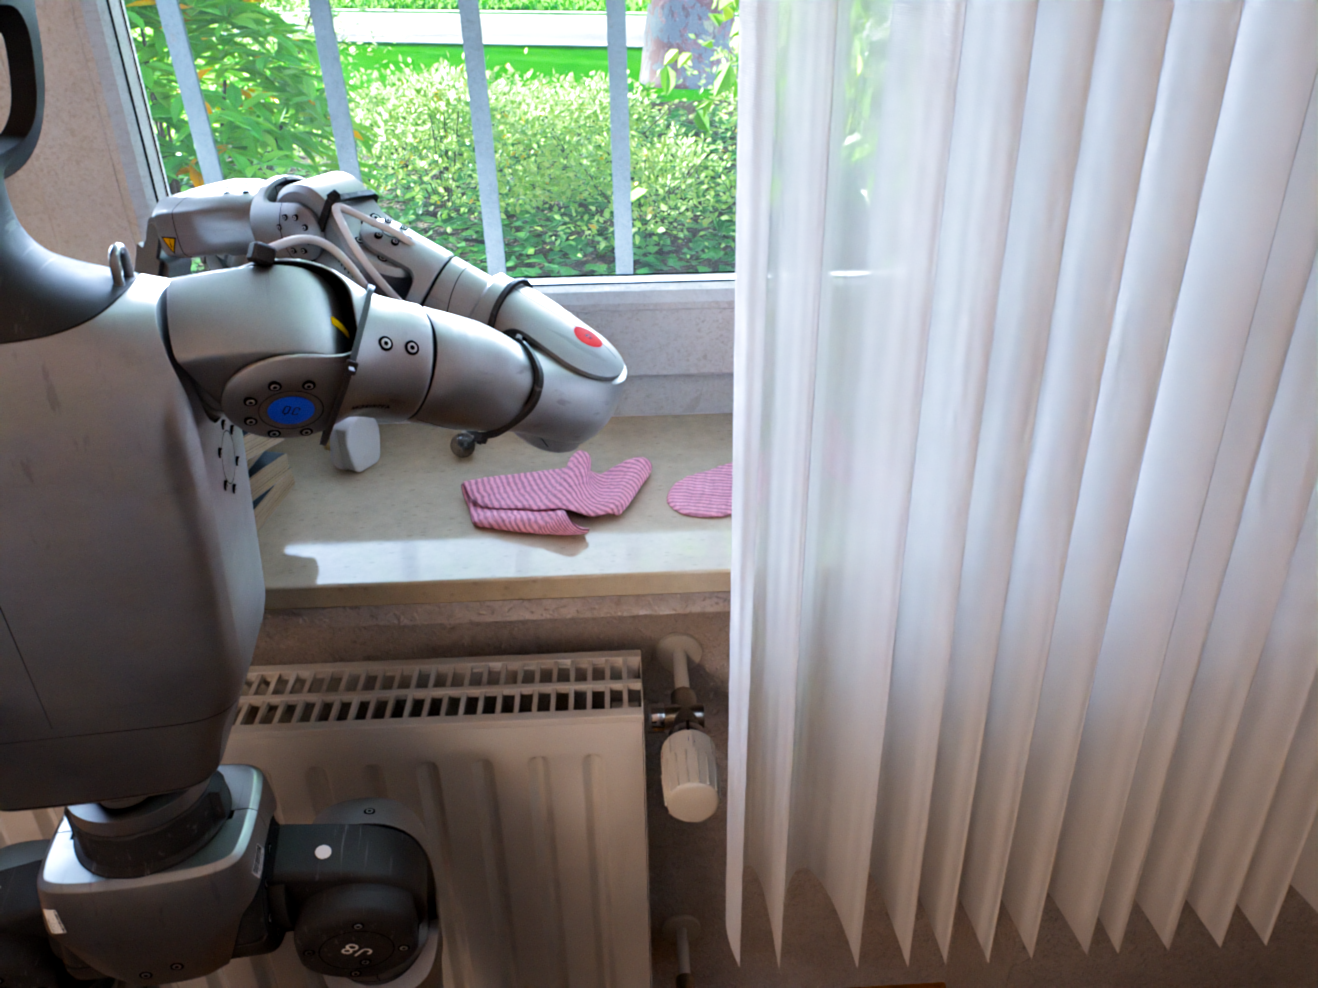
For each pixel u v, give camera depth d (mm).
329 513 896
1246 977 1171
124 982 797
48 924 659
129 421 498
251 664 1073
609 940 1093
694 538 855
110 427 495
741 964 1351
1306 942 1147
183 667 570
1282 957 1157
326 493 927
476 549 844
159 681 570
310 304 545
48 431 488
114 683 565
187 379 520
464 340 593
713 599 877
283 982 1086
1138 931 1121
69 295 494
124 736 586
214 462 551
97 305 497
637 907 1061
